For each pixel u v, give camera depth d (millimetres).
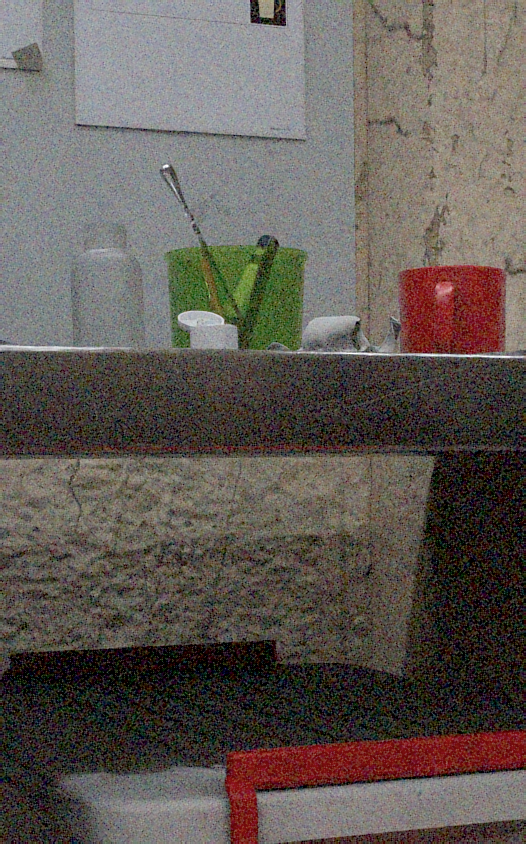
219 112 1499
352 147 1556
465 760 737
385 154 1529
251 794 692
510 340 1487
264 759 702
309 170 1538
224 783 698
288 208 1528
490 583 1473
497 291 1230
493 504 1476
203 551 1492
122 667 1098
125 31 1464
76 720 912
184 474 1486
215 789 709
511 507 1484
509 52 1492
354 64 1563
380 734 863
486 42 1482
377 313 1543
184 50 1487
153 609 1471
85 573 1446
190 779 746
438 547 1454
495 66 1485
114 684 1052
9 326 1419
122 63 1463
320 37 1545
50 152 1437
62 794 728
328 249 1544
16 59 1423
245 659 1130
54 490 1436
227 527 1502
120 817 687
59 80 1441
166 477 1479
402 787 723
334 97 1550
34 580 1427
